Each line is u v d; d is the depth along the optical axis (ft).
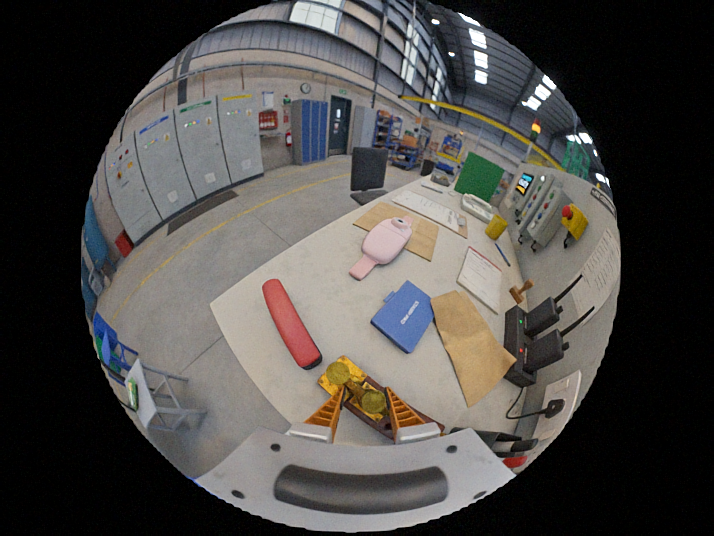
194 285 3.345
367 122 14.028
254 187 8.235
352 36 5.259
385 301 0.883
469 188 2.778
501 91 15.471
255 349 0.644
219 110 4.342
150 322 2.073
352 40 5.765
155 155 2.762
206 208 6.357
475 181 2.592
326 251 1.176
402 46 8.486
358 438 0.417
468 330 0.773
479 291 1.012
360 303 0.909
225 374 2.129
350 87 10.419
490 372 0.576
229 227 5.322
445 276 1.123
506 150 19.558
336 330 0.783
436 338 0.779
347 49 6.684
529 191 1.277
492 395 0.490
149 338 1.772
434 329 0.818
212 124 4.622
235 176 7.956
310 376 0.605
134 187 2.377
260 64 3.964
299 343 0.574
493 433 0.196
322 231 1.339
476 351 0.681
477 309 0.924
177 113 2.390
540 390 0.296
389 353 0.717
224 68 2.620
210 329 2.683
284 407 0.482
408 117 21.497
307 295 0.907
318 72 6.884
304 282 0.968
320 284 0.971
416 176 13.375
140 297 2.348
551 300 0.489
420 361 0.687
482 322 0.790
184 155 4.377
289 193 7.645
